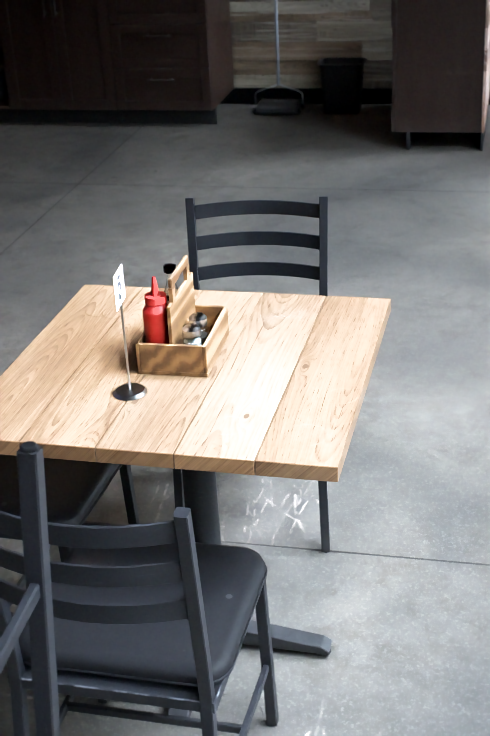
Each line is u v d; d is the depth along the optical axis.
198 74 6.922
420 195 5.710
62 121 7.328
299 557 3.082
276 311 2.675
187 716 2.537
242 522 3.242
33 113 7.346
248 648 2.766
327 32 7.228
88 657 2.082
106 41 6.953
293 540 3.152
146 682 2.071
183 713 2.542
